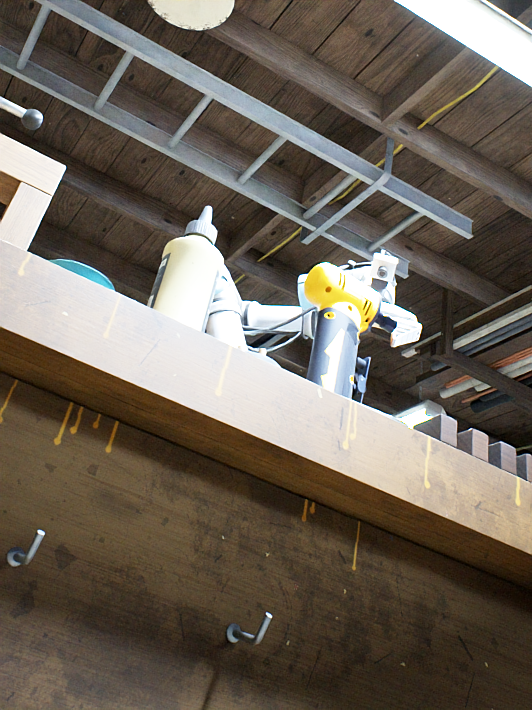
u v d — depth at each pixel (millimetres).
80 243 3979
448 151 2852
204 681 617
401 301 3819
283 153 3176
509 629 779
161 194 3566
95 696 576
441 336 3296
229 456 705
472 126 2848
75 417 675
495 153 2925
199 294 739
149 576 637
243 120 3079
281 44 2694
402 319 1126
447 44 2550
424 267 3362
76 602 601
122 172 3499
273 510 721
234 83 2936
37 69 2727
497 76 2651
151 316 667
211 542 677
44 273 639
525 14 2284
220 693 618
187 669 615
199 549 669
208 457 718
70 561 614
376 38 2636
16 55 2707
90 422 679
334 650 681
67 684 571
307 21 2644
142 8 2751
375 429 721
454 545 760
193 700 606
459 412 4580
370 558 744
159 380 640
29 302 619
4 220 799
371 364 4363
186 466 701
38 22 2501
